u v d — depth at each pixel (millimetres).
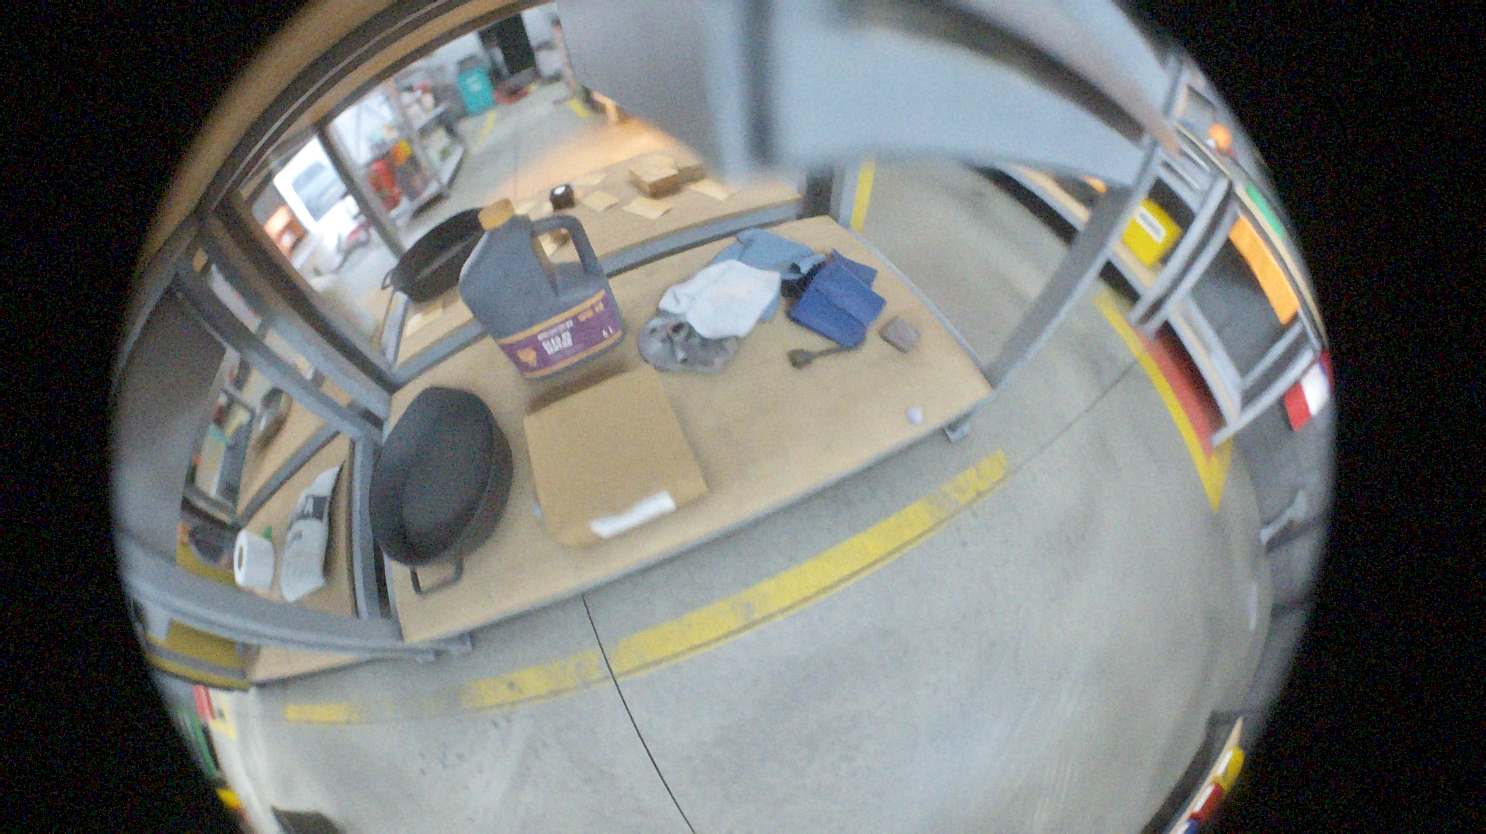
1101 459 641
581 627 607
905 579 601
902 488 670
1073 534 583
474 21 333
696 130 113
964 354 564
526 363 549
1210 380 533
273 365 349
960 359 560
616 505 406
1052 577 556
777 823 429
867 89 81
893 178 1172
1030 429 694
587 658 582
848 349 565
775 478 500
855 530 647
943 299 867
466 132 2664
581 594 634
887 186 1139
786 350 586
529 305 456
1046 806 320
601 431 446
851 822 413
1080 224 849
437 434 573
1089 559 553
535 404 582
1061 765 363
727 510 487
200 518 349
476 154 1944
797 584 616
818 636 576
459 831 384
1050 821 291
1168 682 340
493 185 1485
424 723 508
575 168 1395
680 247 1007
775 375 567
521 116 2375
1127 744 313
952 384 541
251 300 232
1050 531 596
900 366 560
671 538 477
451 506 512
